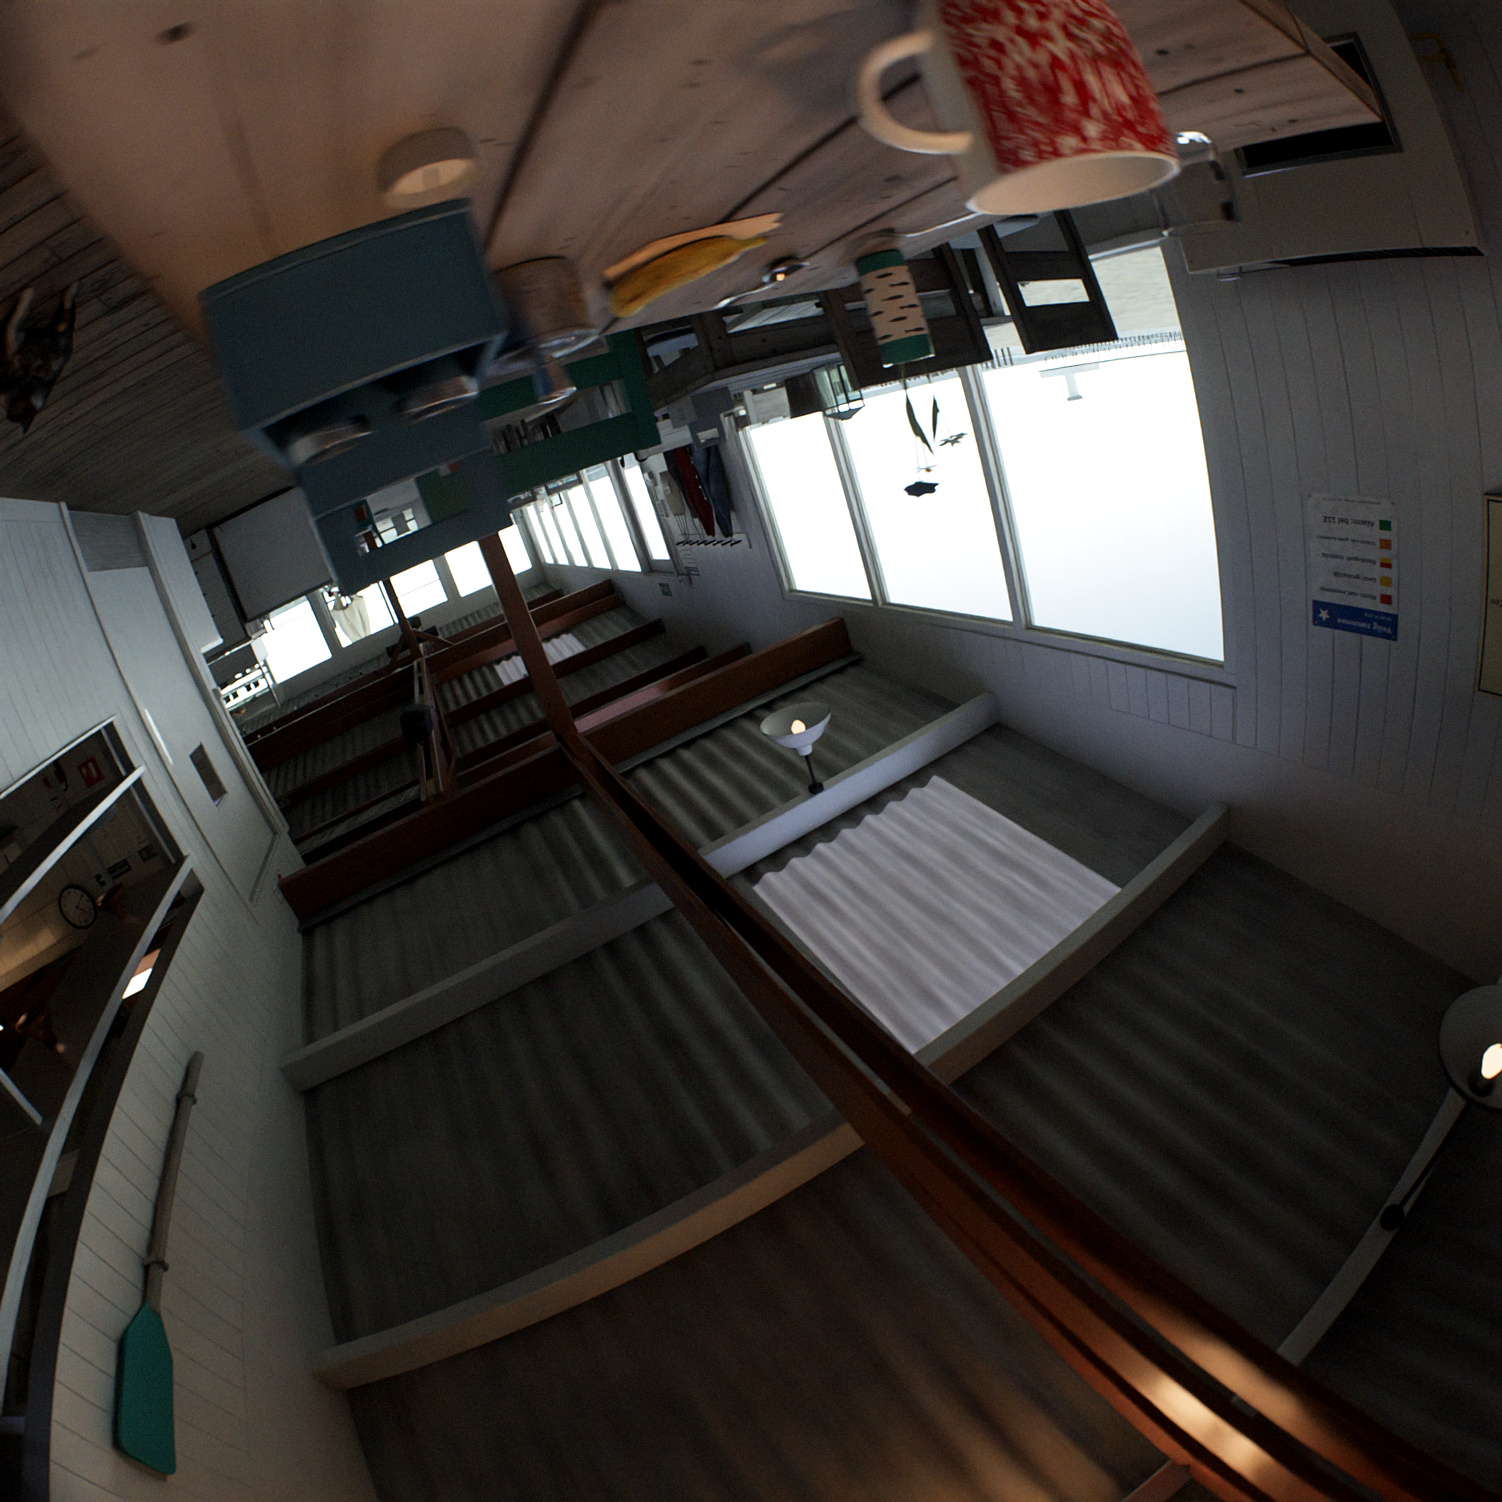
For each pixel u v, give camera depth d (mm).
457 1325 1364
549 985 2683
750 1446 1150
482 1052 2433
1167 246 1615
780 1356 1344
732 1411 1242
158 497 2853
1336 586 1656
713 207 394
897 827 3061
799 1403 1232
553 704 3689
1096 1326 770
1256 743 2158
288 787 6804
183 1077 1582
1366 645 1633
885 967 2433
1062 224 1636
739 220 436
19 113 55
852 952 2504
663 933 2801
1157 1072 1763
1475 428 1061
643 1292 1561
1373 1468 331
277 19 88
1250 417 1678
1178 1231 1359
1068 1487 876
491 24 134
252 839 3206
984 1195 1024
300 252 228
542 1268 1514
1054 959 2050
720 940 1945
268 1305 1260
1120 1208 1458
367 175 197
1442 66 558
